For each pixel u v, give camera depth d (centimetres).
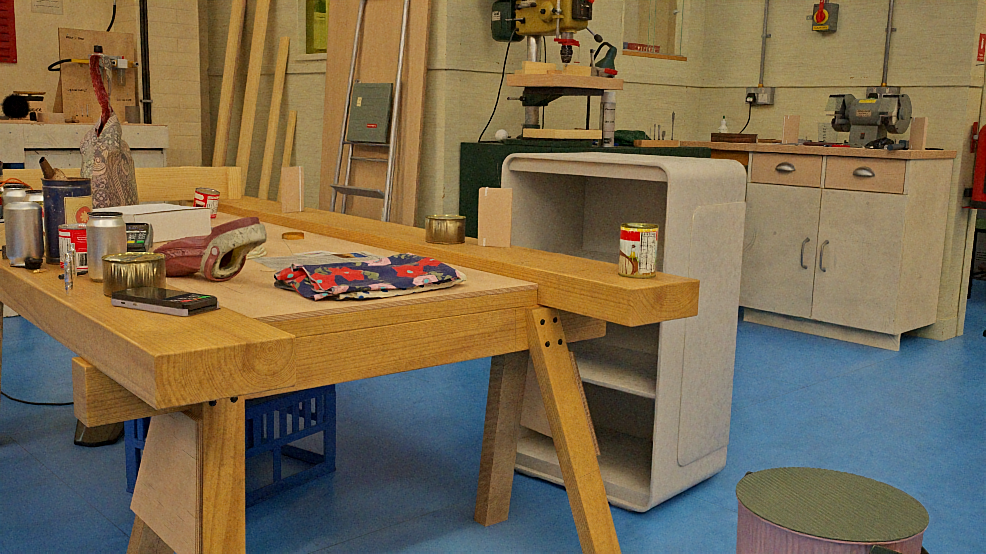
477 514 228.2
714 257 237.6
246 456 231.3
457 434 292.2
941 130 432.7
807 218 436.4
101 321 137.5
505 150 390.4
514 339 195.0
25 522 222.2
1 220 201.6
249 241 182.1
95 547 210.6
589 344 279.4
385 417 306.7
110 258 156.2
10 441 275.4
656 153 414.3
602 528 198.1
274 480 241.0
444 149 406.9
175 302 142.1
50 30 495.2
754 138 461.2
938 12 428.9
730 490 253.5
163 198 319.9
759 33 495.7
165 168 318.9
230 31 493.9
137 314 142.9
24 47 487.9
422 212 421.7
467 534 222.3
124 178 271.0
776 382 361.5
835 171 424.5
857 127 428.2
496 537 221.2
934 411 329.8
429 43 407.3
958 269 443.9
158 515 157.1
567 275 190.3
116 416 144.9
